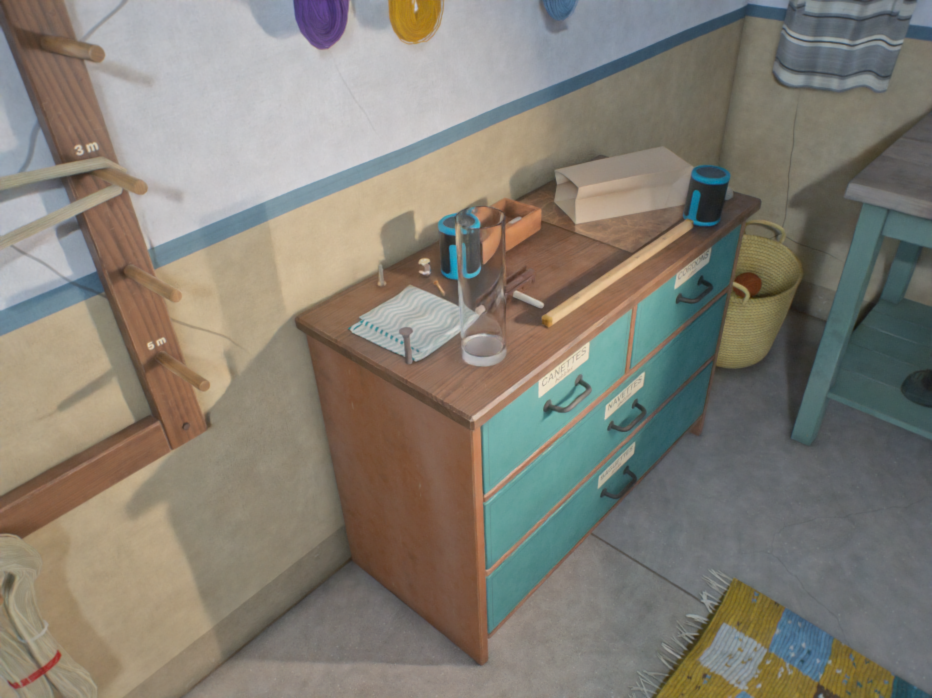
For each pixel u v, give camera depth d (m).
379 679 1.577
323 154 1.293
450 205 1.599
